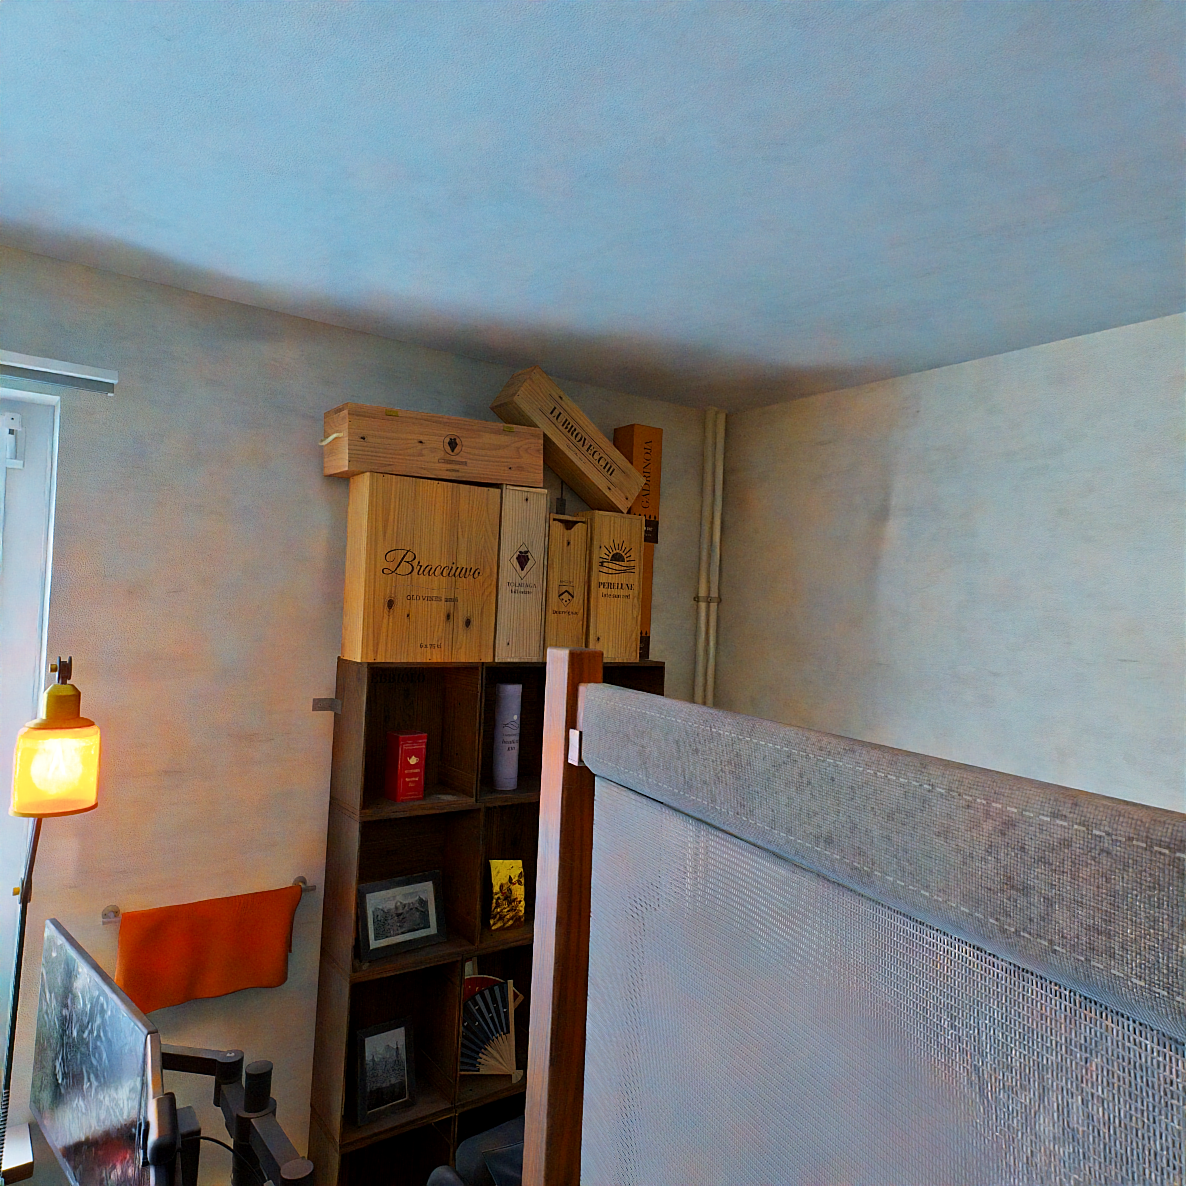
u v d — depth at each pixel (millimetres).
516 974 2304
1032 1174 309
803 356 2115
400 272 1693
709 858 493
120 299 1786
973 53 986
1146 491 1780
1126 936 271
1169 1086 268
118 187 1407
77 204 1478
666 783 520
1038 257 1509
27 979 1708
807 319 1854
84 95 1155
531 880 2337
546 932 658
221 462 1897
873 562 2290
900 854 352
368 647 1878
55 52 1069
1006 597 1999
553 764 662
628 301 1790
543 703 2312
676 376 2339
